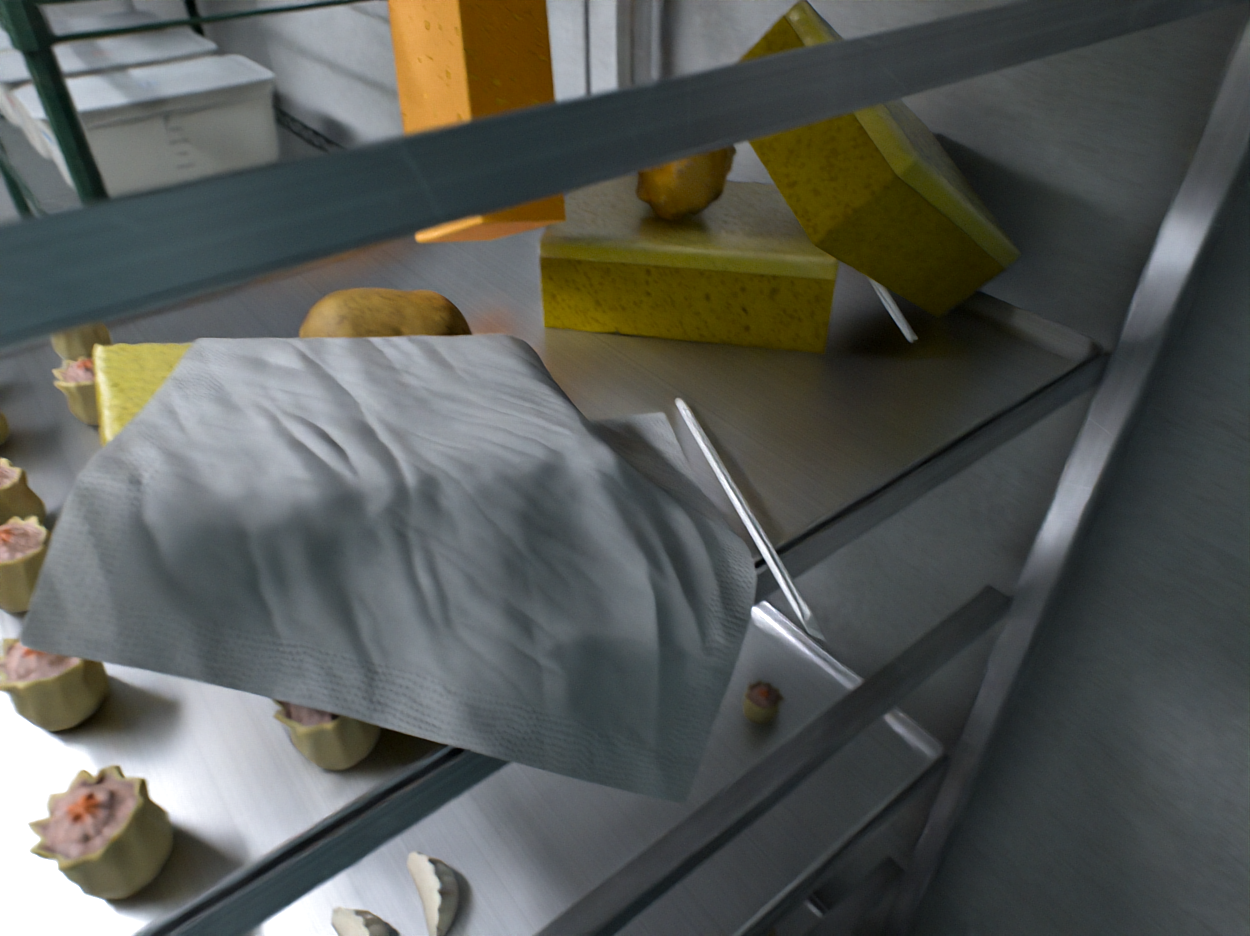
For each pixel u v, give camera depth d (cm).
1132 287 55.1
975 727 75.4
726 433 49.7
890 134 43.5
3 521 41.5
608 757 34.7
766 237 55.3
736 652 37.7
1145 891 73.3
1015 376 54.4
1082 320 58.5
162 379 34.8
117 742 33.7
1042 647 71.9
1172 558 60.0
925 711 86.7
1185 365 54.4
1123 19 34.9
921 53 28.1
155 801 31.7
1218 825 65.2
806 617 35.0
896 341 57.9
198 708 34.9
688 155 24.0
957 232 50.5
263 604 29.7
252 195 17.3
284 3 147.4
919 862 89.7
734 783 56.6
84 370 48.9
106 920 28.4
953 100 59.7
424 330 49.2
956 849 91.3
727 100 23.9
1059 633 70.0
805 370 55.0
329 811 31.4
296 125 159.4
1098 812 74.0
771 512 44.3
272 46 159.8
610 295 56.9
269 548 29.6
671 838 53.7
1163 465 58.0
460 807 78.3
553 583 34.1
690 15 75.8
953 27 28.5
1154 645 63.7
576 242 55.3
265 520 29.6
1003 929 90.2
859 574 86.7
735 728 84.8
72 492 27.5
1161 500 59.0
